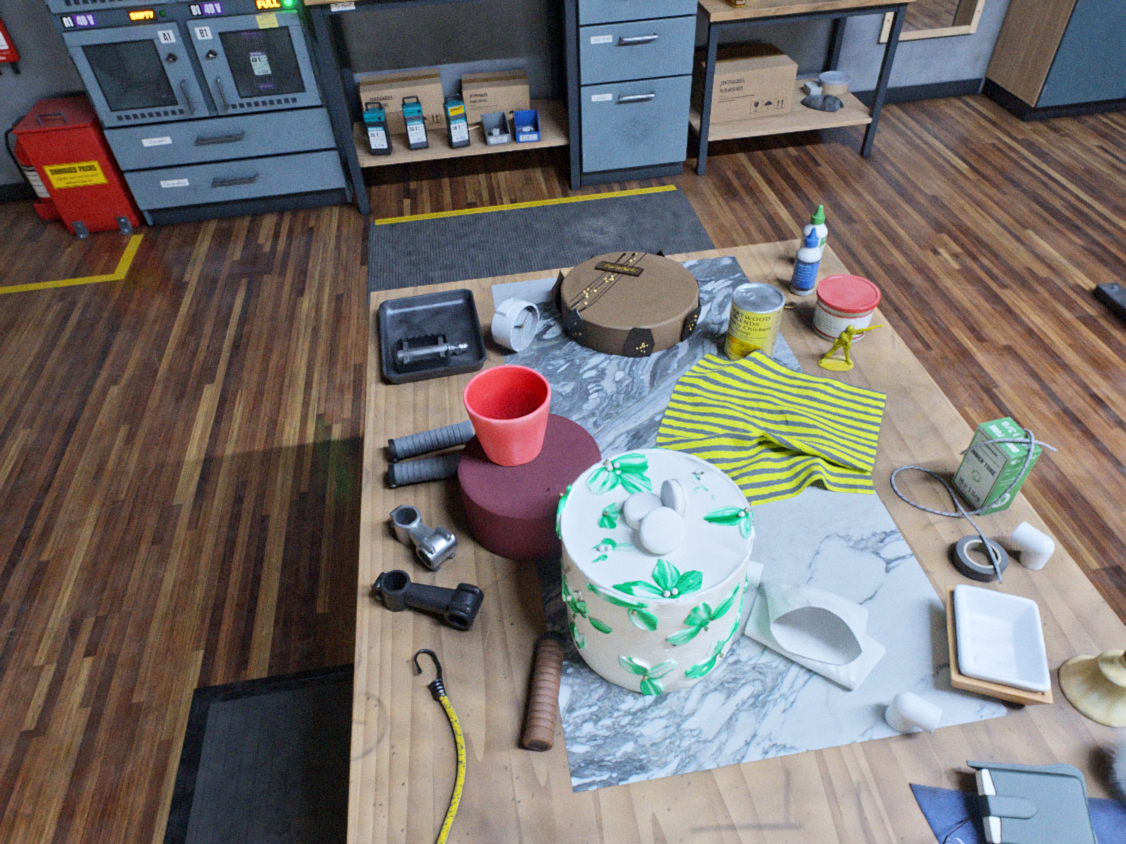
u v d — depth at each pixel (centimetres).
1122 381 242.3
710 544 76.5
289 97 309.1
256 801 161.6
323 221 338.6
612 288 131.4
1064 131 369.2
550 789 78.5
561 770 79.8
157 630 192.9
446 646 90.7
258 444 239.3
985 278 285.4
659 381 122.8
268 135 318.2
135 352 276.2
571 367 126.3
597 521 79.3
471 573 98.0
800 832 74.5
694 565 74.9
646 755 80.4
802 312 134.3
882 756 79.3
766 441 111.3
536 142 335.5
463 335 133.5
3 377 269.2
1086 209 317.2
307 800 161.3
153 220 340.4
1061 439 225.7
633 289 131.0
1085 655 85.6
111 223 338.9
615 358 127.4
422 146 335.1
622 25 301.9
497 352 130.1
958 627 84.1
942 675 85.3
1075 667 83.7
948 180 339.9
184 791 163.8
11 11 314.6
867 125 352.0
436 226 330.4
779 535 100.0
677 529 75.1
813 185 342.1
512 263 306.7
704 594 72.4
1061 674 84.3
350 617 193.1
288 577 202.7
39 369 271.6
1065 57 352.1
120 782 166.1
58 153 315.1
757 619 89.9
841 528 100.4
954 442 110.5
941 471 106.7
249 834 156.9
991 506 97.6
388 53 347.8
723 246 309.3
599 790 78.2
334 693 178.1
